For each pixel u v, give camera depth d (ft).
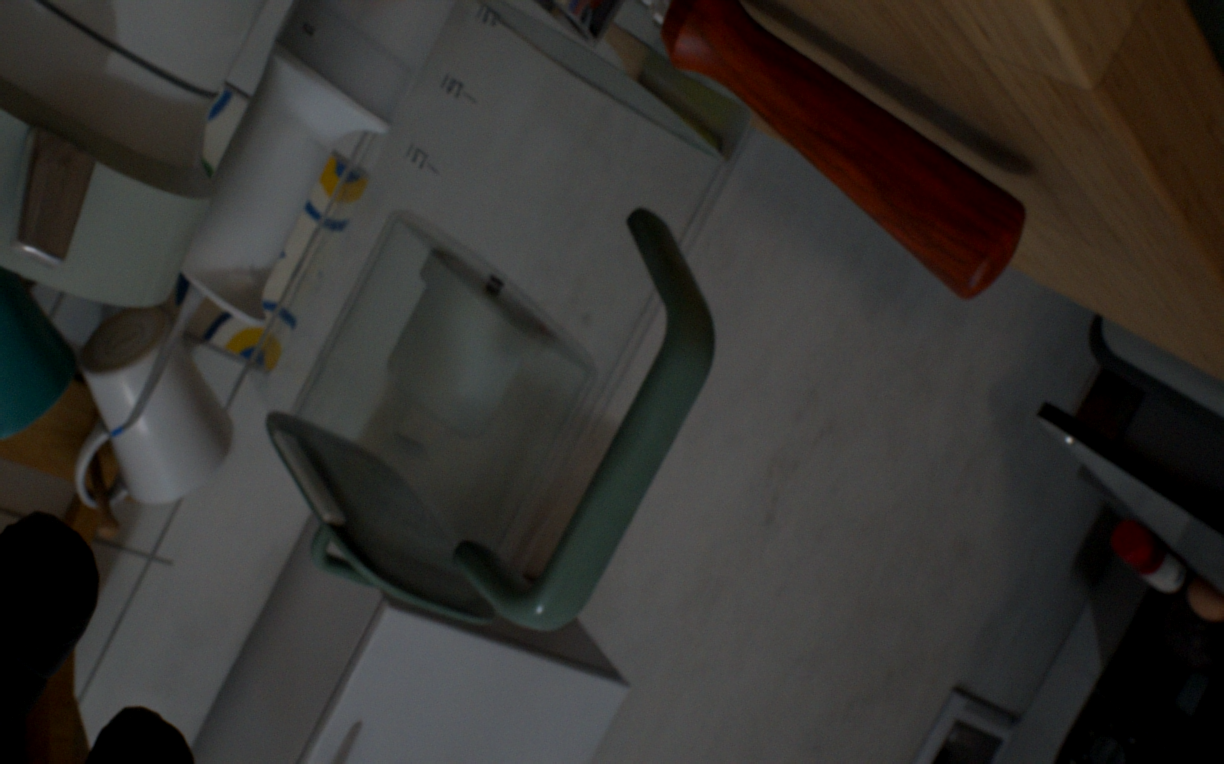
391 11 2.757
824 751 5.073
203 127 1.433
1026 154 1.076
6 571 0.416
